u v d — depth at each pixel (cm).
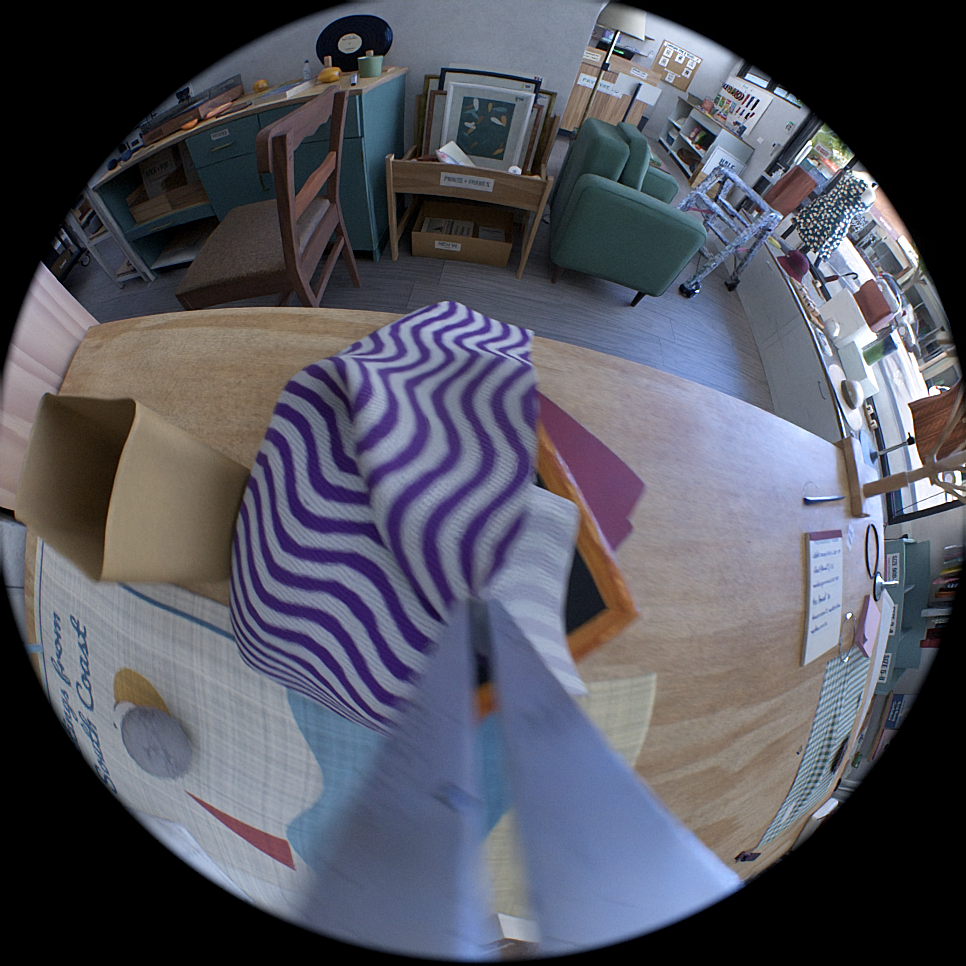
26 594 9.8
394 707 11.3
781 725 18.8
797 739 18.3
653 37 109.7
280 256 71.5
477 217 139.6
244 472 15.6
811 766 17.1
